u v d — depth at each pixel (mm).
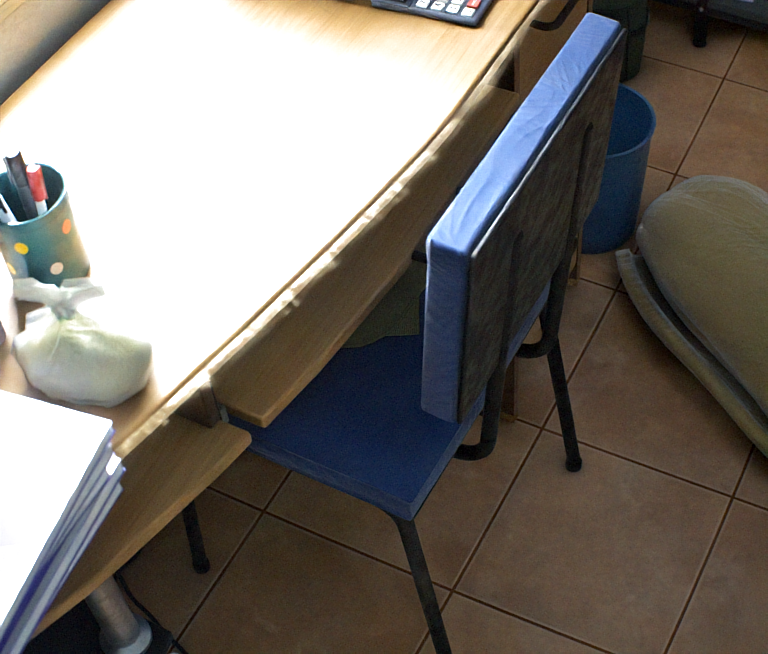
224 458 1167
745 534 1850
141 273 1145
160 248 1164
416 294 1582
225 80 1318
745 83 2519
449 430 1450
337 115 1266
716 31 2637
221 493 1974
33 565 873
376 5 1375
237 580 1871
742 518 1869
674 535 1861
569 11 1542
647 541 1859
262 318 1115
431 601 1576
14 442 942
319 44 1345
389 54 1324
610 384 2053
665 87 2525
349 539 1904
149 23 1399
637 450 1966
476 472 1965
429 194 1368
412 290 1586
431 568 1861
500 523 1902
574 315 2154
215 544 1914
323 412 1480
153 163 1241
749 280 1933
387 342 1541
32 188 1037
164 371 1069
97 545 1112
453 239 1089
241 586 1863
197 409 1171
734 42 2609
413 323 1554
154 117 1288
